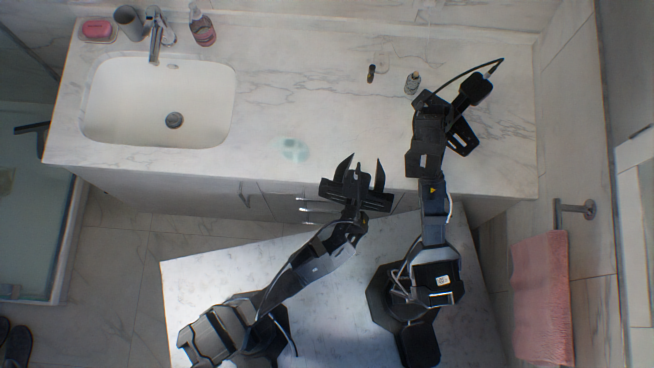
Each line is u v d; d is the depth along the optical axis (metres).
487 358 1.326
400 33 1.467
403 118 1.411
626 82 0.985
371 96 1.431
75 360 2.054
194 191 1.661
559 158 1.243
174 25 1.500
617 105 1.013
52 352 2.064
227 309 0.924
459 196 1.459
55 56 1.801
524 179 1.360
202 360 0.911
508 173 1.365
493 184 1.357
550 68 1.335
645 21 0.933
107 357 2.057
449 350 1.333
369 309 1.360
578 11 1.192
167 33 1.425
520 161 1.374
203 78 1.593
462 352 1.331
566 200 1.189
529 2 1.303
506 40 1.457
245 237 2.189
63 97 1.439
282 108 1.423
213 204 1.841
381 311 1.353
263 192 1.599
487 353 1.329
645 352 0.638
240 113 1.420
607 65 1.062
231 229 2.199
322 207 1.746
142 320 2.097
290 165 1.377
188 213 2.056
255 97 1.433
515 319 1.218
